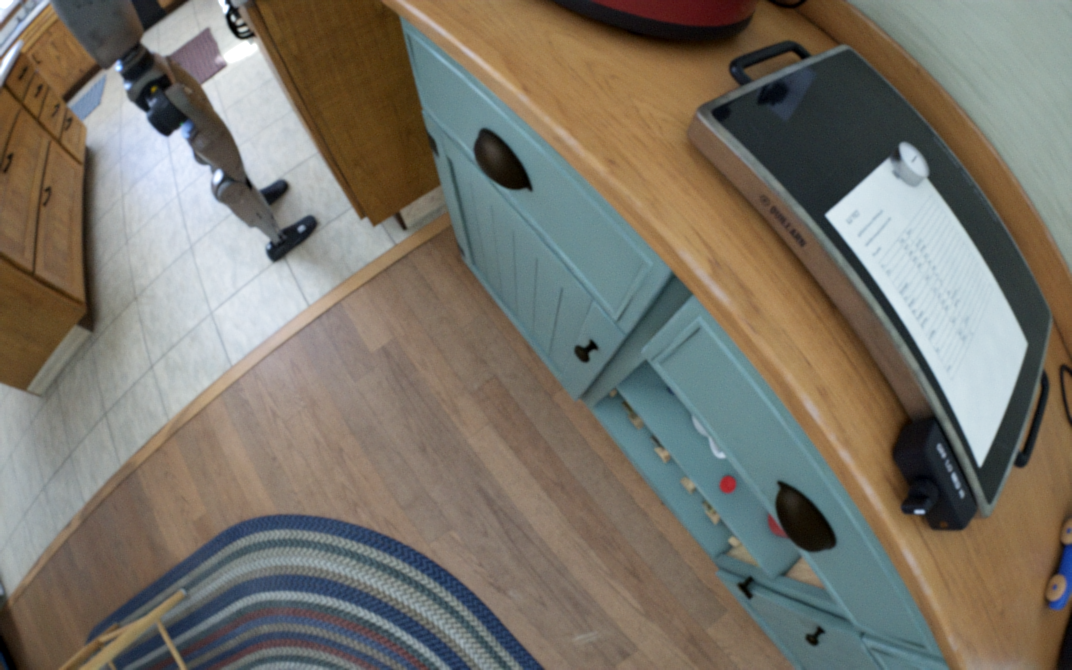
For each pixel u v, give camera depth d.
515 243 0.670
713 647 0.921
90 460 1.000
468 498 1.063
